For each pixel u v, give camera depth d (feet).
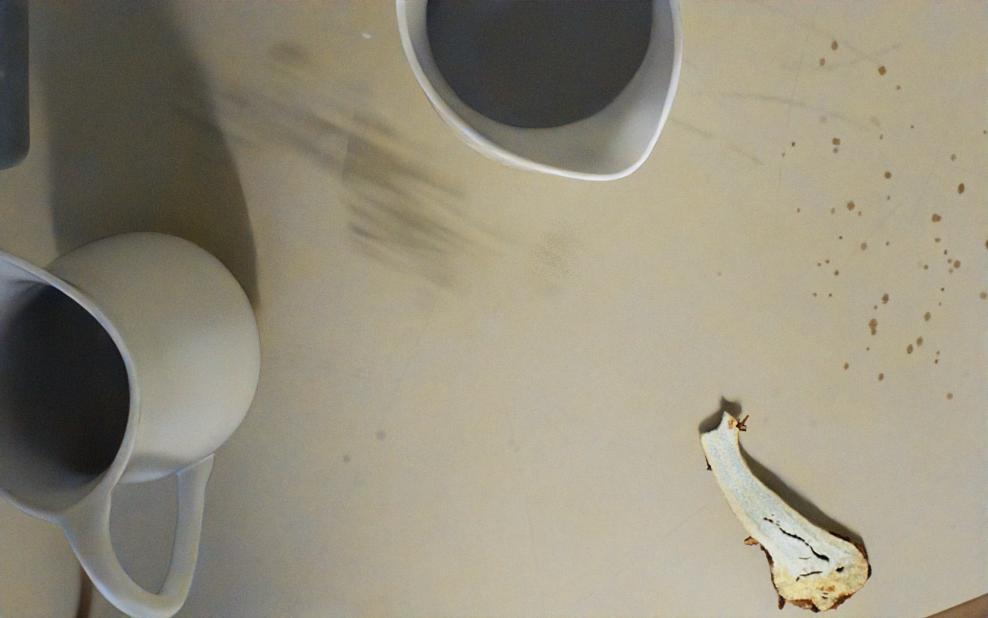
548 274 1.006
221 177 1.031
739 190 0.976
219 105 1.022
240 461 1.064
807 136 0.962
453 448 1.036
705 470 1.011
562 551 1.036
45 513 0.763
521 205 1.001
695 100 0.970
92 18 1.027
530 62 0.958
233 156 1.027
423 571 1.056
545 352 1.015
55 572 1.108
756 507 0.990
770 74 0.959
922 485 0.988
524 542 1.040
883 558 1.001
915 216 0.959
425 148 1.004
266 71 1.013
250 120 1.021
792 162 0.967
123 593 0.747
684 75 0.969
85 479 0.819
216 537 1.078
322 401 1.046
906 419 0.982
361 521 1.057
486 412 1.028
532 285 1.008
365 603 1.067
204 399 0.876
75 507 0.751
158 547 1.088
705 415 1.004
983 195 0.948
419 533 1.051
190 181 1.035
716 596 1.024
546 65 0.956
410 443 1.041
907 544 0.996
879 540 0.999
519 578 1.045
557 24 0.951
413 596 1.060
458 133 0.851
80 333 1.026
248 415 1.057
